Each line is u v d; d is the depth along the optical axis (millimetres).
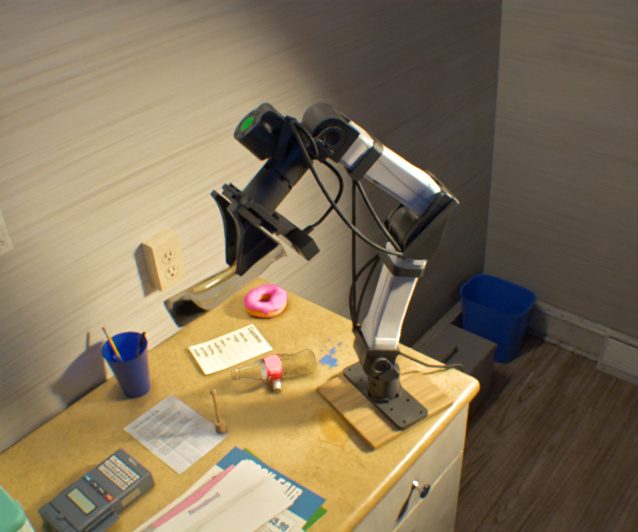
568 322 2720
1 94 1074
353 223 1111
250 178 1615
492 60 2374
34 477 1239
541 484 2235
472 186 2570
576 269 2608
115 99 1253
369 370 1270
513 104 2460
